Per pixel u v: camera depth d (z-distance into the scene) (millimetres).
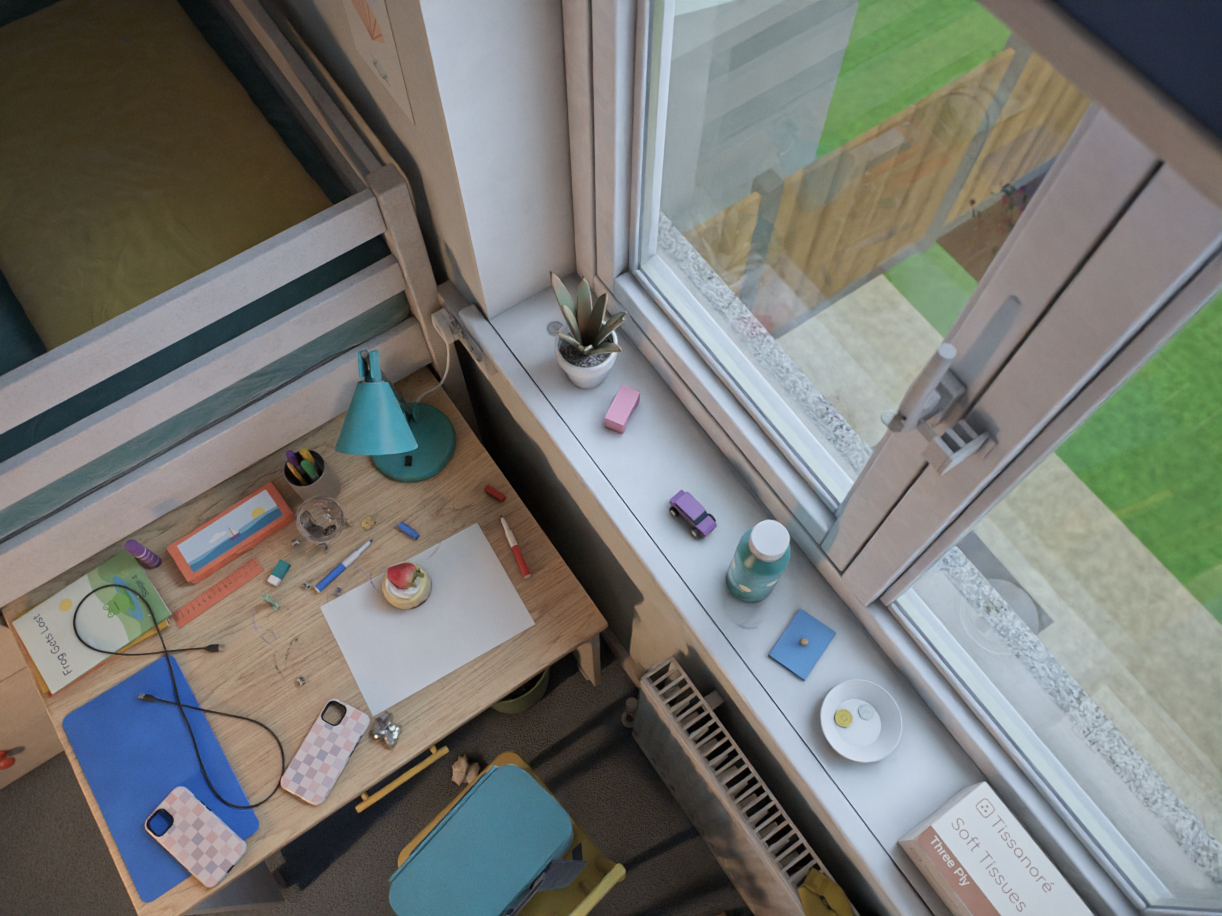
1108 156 547
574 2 995
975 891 1069
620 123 1085
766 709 1215
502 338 1432
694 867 2021
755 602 1270
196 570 1562
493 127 1116
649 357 1399
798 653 1237
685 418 1379
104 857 2030
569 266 1457
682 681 1712
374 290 1445
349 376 1585
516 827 1396
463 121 1079
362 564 1595
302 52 1550
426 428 1668
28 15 1688
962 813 1102
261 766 1467
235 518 1598
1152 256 554
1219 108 370
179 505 1591
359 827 2053
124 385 1396
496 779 1422
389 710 1500
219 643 1543
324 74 1495
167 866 1408
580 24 1010
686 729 1417
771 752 1400
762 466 1262
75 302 1386
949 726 1191
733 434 1289
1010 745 1134
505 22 1001
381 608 1564
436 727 1490
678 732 1413
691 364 1301
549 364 1414
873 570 1129
